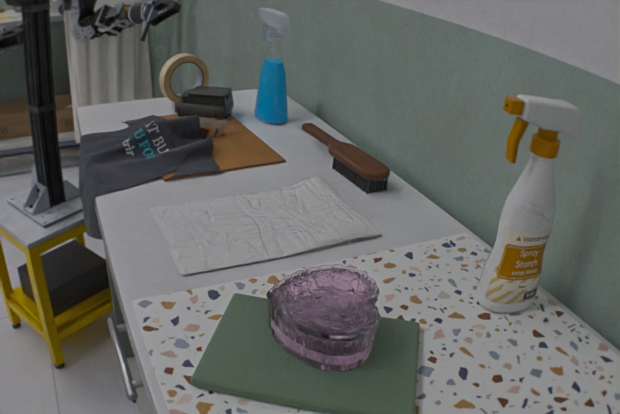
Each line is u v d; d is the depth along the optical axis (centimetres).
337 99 113.1
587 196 60.7
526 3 64.0
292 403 47.0
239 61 163.9
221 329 54.5
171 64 114.3
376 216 80.7
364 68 101.9
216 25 180.4
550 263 67.6
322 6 112.6
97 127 105.7
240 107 120.4
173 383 48.8
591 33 55.9
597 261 60.3
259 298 59.5
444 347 55.8
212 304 59.8
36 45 135.1
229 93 111.7
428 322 59.4
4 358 161.9
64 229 149.3
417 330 56.3
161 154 89.9
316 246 71.3
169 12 135.5
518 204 56.0
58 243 149.0
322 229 73.8
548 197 55.6
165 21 254.0
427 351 55.2
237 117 114.5
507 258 58.4
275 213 78.6
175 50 240.3
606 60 54.8
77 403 150.6
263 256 69.0
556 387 50.5
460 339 57.0
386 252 71.7
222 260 67.3
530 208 55.6
